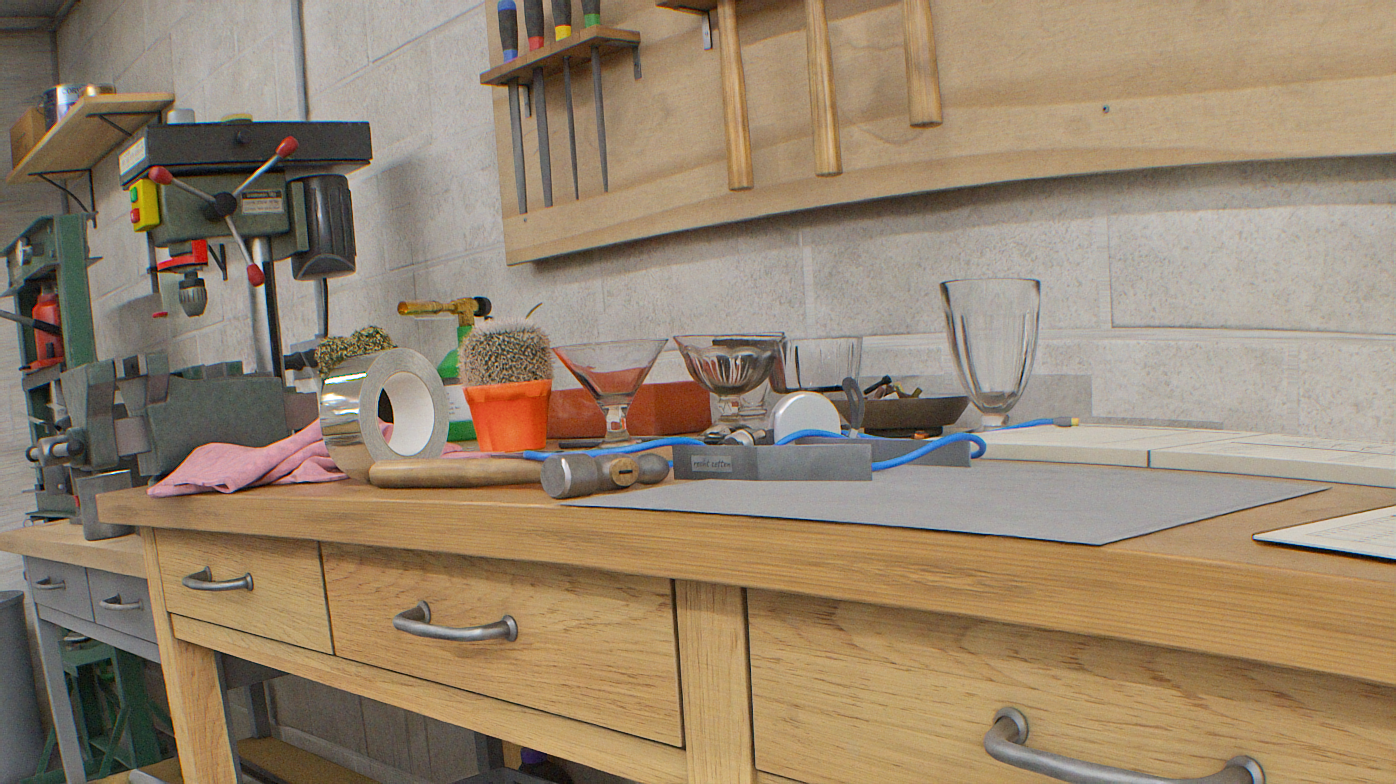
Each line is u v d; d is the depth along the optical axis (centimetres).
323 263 190.6
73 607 225.7
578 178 157.9
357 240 213.4
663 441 83.7
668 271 155.9
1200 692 51.5
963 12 107.1
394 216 202.0
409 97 189.1
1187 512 56.4
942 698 63.2
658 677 80.8
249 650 137.0
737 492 74.0
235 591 134.3
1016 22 103.3
